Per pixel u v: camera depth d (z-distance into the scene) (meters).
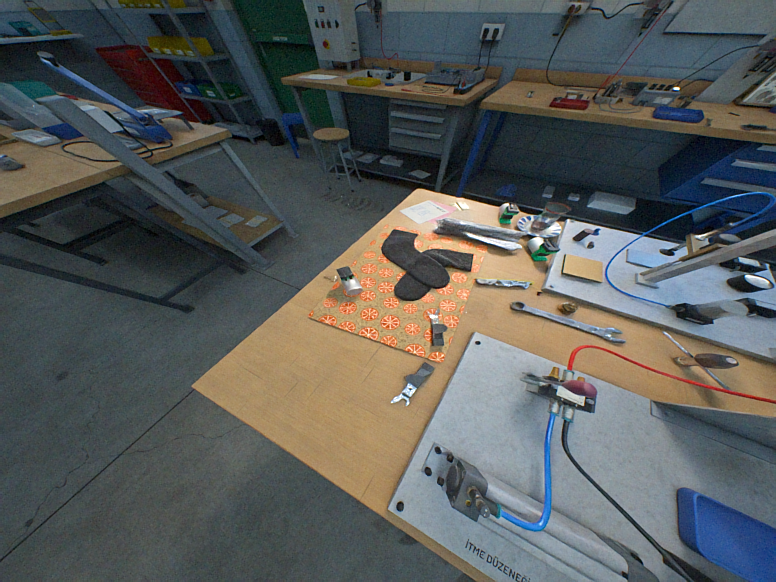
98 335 1.261
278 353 0.369
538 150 1.819
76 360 1.174
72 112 0.624
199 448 0.941
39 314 1.348
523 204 1.737
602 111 1.100
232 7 1.896
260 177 2.344
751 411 0.313
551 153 1.799
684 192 1.236
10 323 1.312
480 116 1.777
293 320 0.407
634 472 0.266
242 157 2.640
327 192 2.154
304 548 0.768
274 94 2.522
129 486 0.870
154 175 0.835
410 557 0.754
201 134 0.962
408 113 1.478
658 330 0.389
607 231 0.529
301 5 1.720
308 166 2.486
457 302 0.424
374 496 0.263
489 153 1.936
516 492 0.240
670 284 0.432
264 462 0.911
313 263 1.585
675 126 1.005
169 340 1.238
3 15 2.042
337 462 0.283
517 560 0.226
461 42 1.450
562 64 1.352
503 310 0.416
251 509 0.828
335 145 2.827
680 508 0.243
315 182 2.272
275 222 1.564
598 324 0.397
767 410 0.313
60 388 1.091
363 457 0.285
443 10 1.360
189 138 0.936
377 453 0.288
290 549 0.767
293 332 0.392
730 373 0.344
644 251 0.488
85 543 0.780
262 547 0.770
